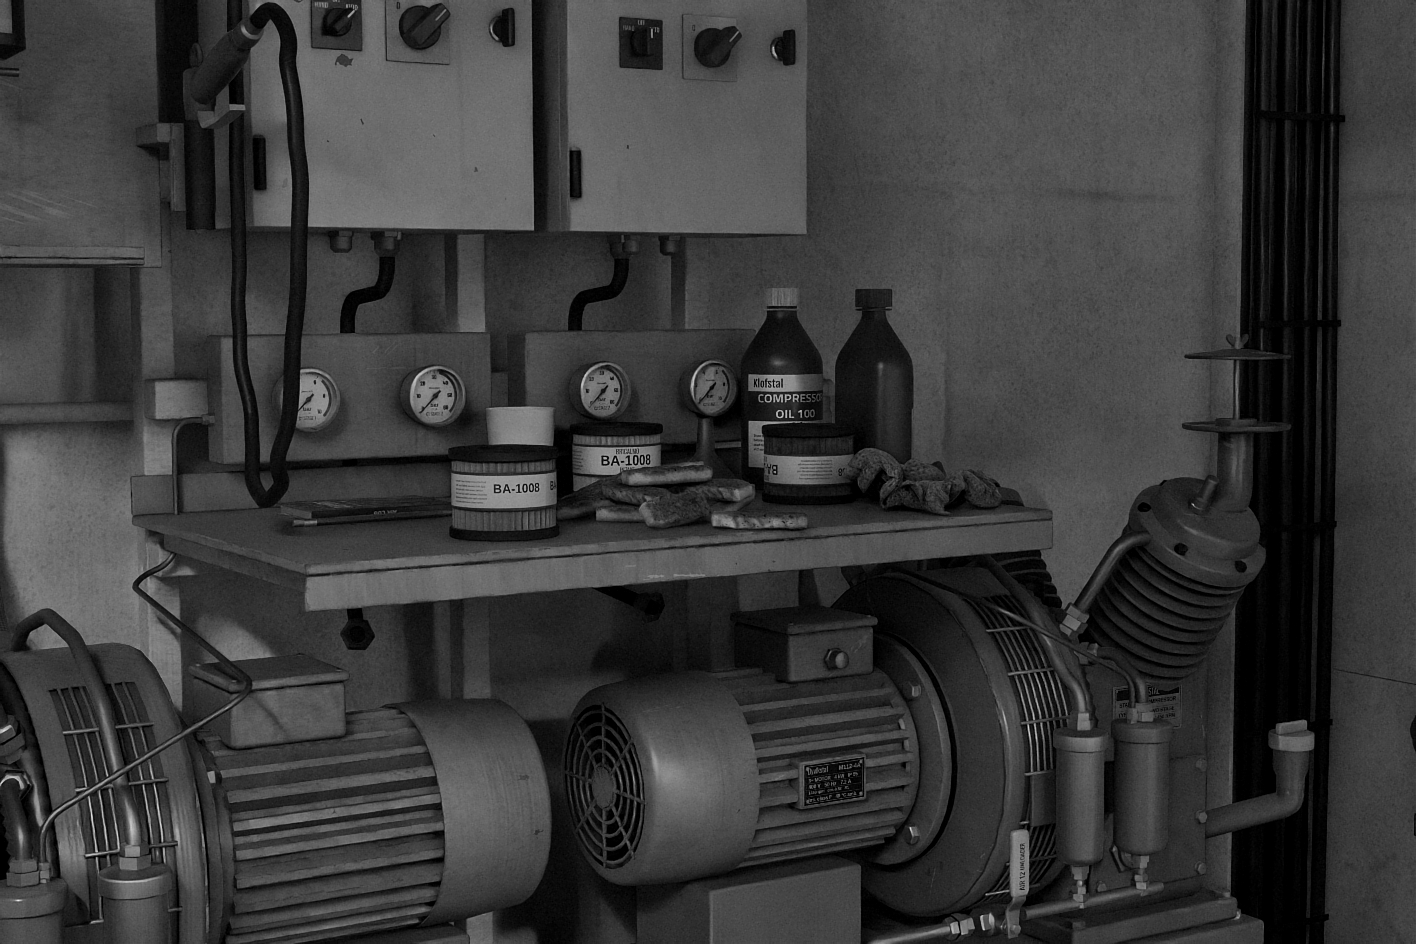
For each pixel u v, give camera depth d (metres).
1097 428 3.018
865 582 2.519
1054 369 2.968
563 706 2.589
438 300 2.464
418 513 2.094
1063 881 2.493
